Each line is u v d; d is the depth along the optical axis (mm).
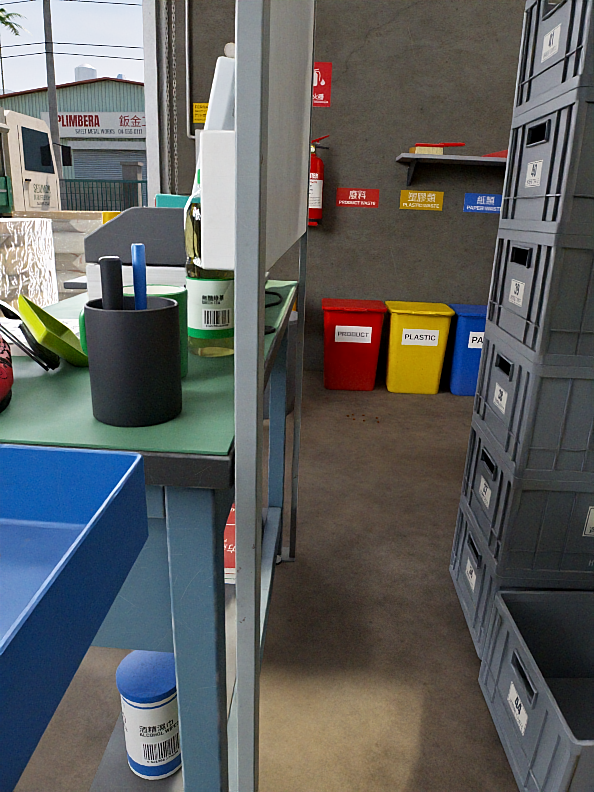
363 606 1501
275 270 3505
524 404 1134
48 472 285
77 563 202
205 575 496
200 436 454
